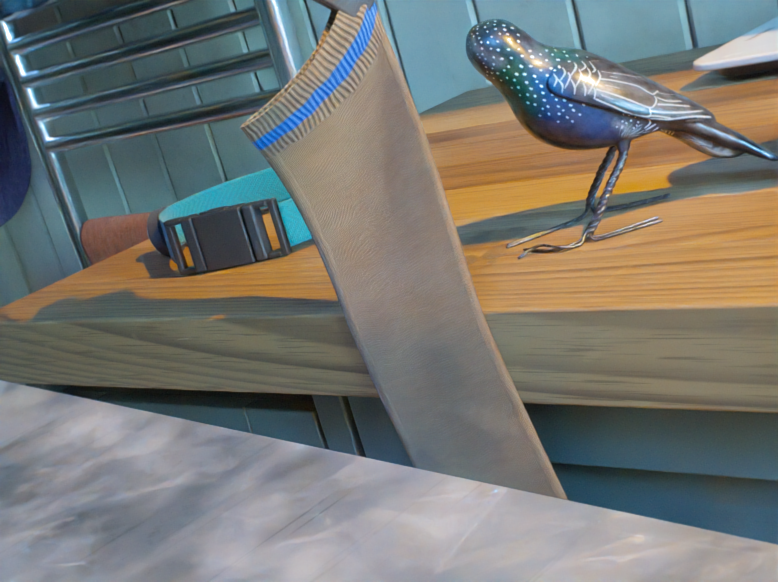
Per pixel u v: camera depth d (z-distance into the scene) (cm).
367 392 47.2
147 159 141.6
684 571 20.5
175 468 32.3
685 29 92.8
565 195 55.4
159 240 67.4
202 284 58.7
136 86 121.9
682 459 41.4
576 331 39.3
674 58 90.0
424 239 42.4
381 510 26.2
